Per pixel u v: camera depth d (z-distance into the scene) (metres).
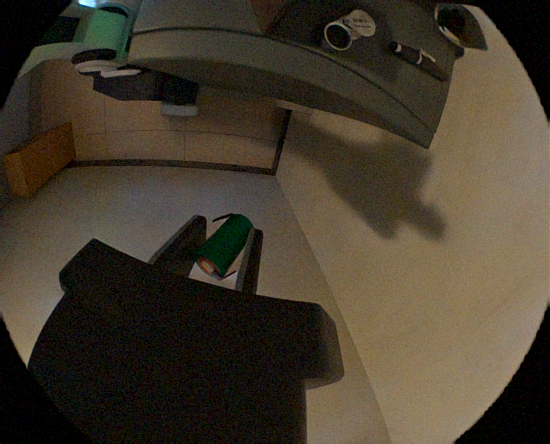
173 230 0.524
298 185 0.754
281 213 0.757
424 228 0.230
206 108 0.823
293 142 0.826
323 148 0.566
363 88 0.128
